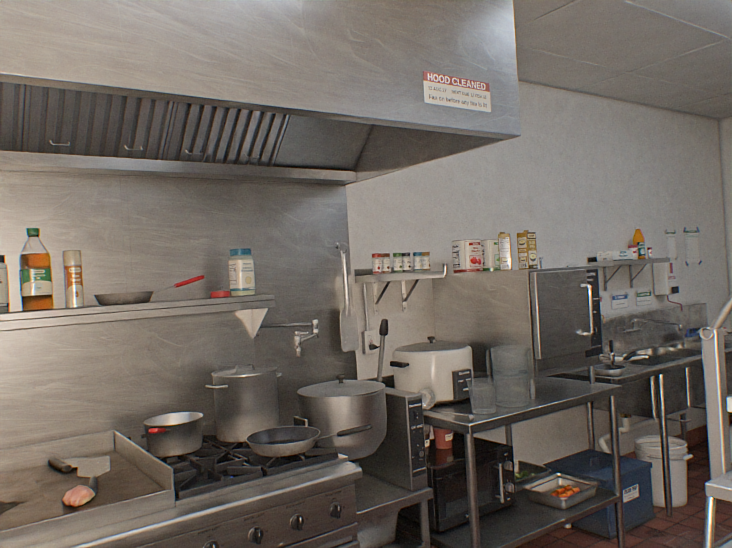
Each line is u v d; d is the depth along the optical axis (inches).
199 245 106.82
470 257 129.43
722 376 46.63
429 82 78.32
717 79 166.08
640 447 152.96
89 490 72.00
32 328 88.81
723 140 213.83
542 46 133.11
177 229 104.73
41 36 53.06
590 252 170.33
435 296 132.51
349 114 71.12
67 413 91.01
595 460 147.82
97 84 55.54
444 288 130.10
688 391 154.77
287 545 78.63
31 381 88.49
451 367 112.03
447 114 79.93
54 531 64.66
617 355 166.33
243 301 98.05
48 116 86.50
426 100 77.92
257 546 76.17
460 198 142.86
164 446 86.53
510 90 87.02
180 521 68.88
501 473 114.73
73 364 91.71
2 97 81.99
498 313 118.17
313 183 119.70
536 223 157.83
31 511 69.04
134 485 76.06
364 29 72.80
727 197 213.68
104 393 94.03
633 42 134.09
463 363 113.50
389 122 75.57
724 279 213.20
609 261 163.78
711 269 208.31
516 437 150.63
